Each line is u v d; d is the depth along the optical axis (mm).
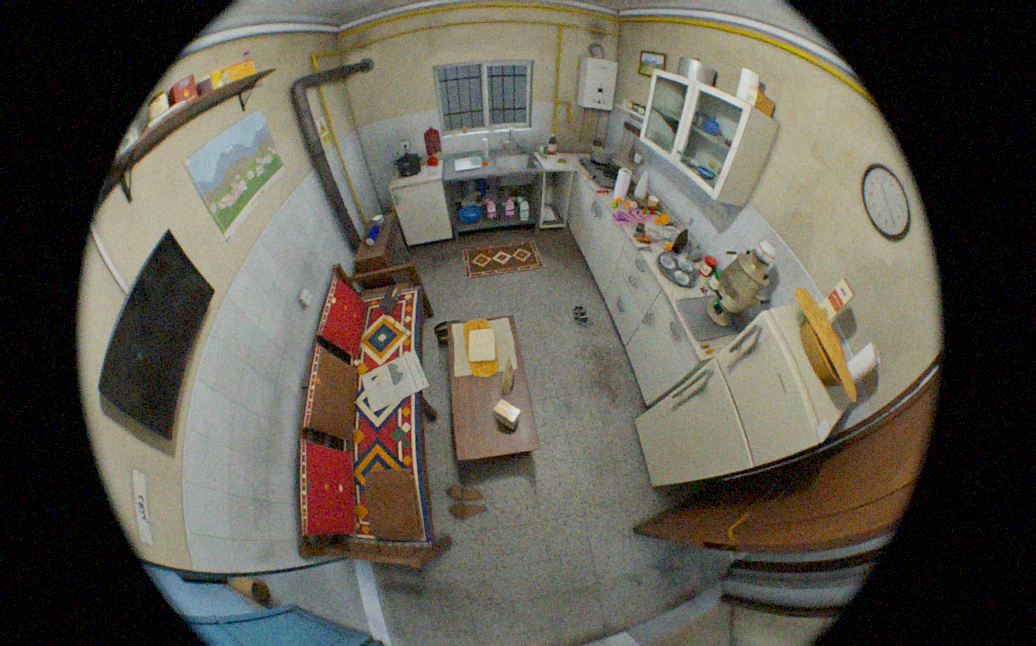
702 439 1106
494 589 1289
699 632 799
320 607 990
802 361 583
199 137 313
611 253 2145
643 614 1063
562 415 1984
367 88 1637
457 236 2951
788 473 798
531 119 2370
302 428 1082
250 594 671
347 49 1152
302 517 842
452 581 1314
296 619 718
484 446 1467
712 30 515
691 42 761
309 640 541
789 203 778
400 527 1095
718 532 747
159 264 284
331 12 525
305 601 982
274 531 675
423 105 1982
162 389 296
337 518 1015
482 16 1217
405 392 1613
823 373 507
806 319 603
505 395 1633
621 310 2104
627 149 2216
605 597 1204
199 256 533
